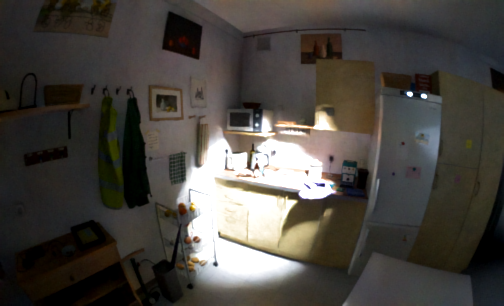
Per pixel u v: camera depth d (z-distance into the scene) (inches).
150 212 56.93
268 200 77.59
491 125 31.70
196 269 65.30
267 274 70.03
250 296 57.94
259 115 81.69
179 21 54.37
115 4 31.42
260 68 93.58
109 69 37.88
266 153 99.59
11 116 12.35
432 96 42.71
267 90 94.04
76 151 33.15
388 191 54.26
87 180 36.51
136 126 45.03
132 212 50.33
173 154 62.15
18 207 16.10
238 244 90.41
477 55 39.23
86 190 36.20
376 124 60.76
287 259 79.66
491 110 30.67
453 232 44.06
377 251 57.76
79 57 28.68
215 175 86.03
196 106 69.81
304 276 68.19
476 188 38.15
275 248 79.92
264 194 77.94
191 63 65.64
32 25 11.96
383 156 53.76
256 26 85.14
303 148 90.88
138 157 46.18
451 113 41.58
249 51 94.46
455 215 43.71
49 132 25.45
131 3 36.29
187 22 57.73
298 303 54.21
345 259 66.64
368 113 64.42
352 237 64.48
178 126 65.43
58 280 17.79
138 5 38.70
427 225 50.07
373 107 63.16
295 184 74.46
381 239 56.76
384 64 67.62
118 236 45.10
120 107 43.77
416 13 42.29
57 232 26.76
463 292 15.61
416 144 47.97
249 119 82.37
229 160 91.53
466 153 40.04
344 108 68.22
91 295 25.75
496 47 23.21
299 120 89.71
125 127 43.13
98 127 38.45
